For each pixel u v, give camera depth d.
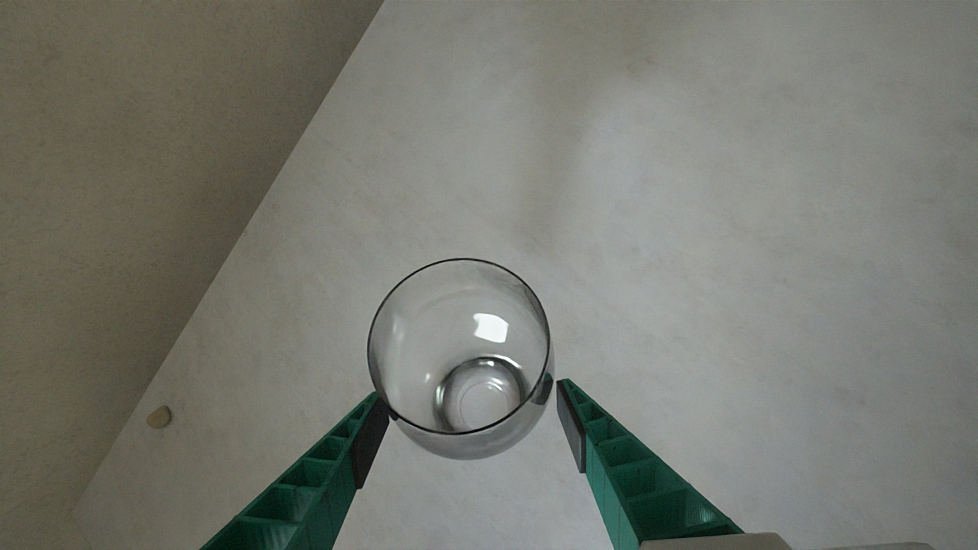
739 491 0.326
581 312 0.397
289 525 0.075
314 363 0.484
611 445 0.095
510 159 0.460
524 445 0.387
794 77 0.381
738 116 0.390
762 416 0.332
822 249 0.344
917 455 0.297
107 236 0.513
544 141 0.451
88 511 0.549
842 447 0.311
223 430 0.506
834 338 0.328
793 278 0.346
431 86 0.520
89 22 0.413
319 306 0.500
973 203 0.318
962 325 0.305
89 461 0.631
